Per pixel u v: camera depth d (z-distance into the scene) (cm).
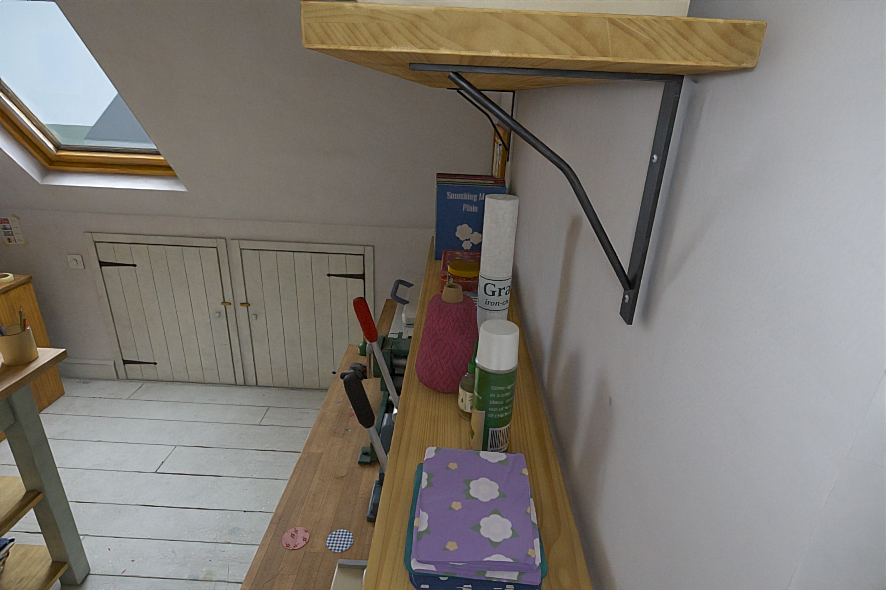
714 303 30.3
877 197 19.0
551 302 78.5
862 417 19.2
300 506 117.8
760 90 26.7
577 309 62.5
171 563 196.3
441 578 45.7
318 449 136.7
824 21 22.2
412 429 68.5
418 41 25.2
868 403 18.9
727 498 27.9
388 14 24.8
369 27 25.1
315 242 278.0
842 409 20.2
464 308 72.2
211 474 242.0
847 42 20.9
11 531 207.2
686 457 32.8
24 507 161.5
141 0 163.9
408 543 47.7
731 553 27.3
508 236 73.1
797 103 23.8
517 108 136.9
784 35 25.0
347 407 155.4
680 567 32.9
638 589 39.5
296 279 285.3
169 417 282.0
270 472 245.0
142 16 168.9
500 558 44.5
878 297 18.7
